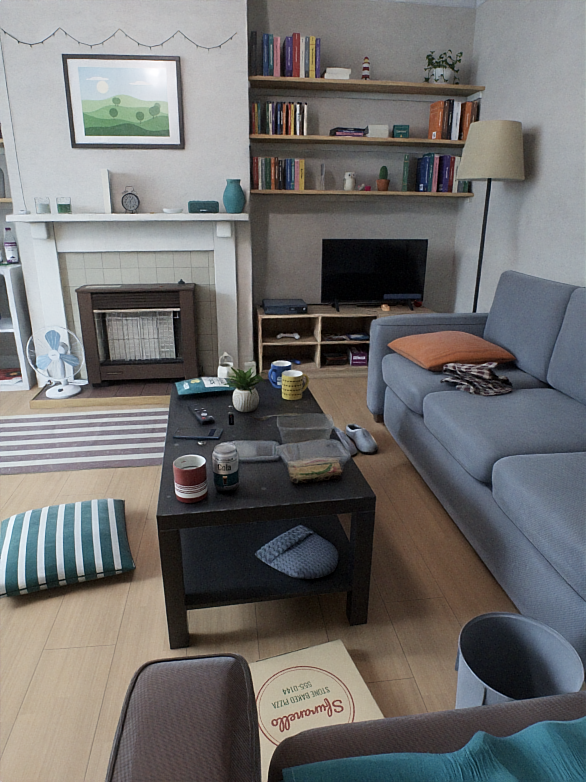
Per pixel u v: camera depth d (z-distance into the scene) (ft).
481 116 10.816
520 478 4.637
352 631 4.751
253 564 4.938
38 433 8.800
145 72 9.400
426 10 10.648
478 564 5.658
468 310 11.838
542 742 2.094
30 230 10.098
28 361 10.959
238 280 10.939
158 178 10.080
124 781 1.680
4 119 9.398
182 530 5.449
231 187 9.893
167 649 4.535
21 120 9.440
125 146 9.749
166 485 4.508
